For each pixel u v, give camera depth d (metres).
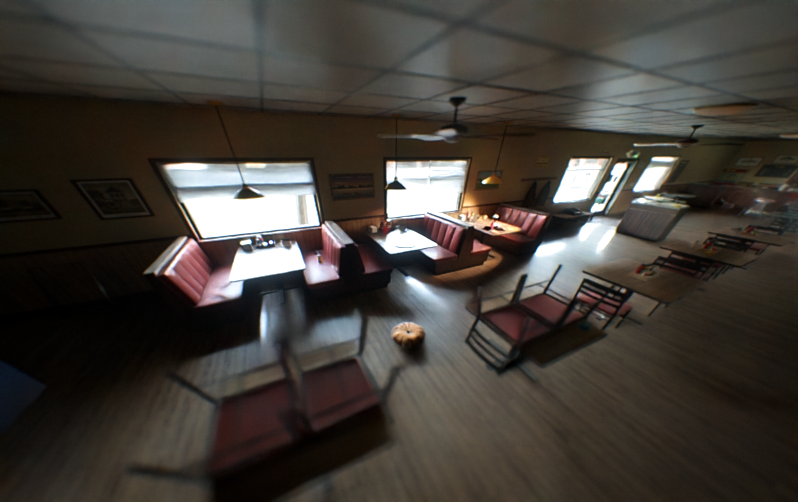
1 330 2.667
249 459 1.022
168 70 1.307
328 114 2.871
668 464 1.558
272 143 2.927
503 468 1.533
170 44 0.983
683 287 2.458
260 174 3.060
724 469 1.535
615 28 0.833
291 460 1.068
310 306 3.111
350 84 1.561
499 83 1.516
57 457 1.573
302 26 0.833
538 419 1.815
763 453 1.618
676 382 2.114
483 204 4.989
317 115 2.936
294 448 1.111
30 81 1.525
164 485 1.446
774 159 8.432
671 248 3.456
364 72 1.319
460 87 1.617
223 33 0.887
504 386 2.068
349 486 1.446
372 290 3.475
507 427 1.761
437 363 2.288
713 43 0.943
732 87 1.574
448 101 2.076
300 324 2.788
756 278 3.876
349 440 1.143
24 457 1.572
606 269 2.825
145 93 1.849
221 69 1.285
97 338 2.563
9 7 0.732
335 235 3.209
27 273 2.652
